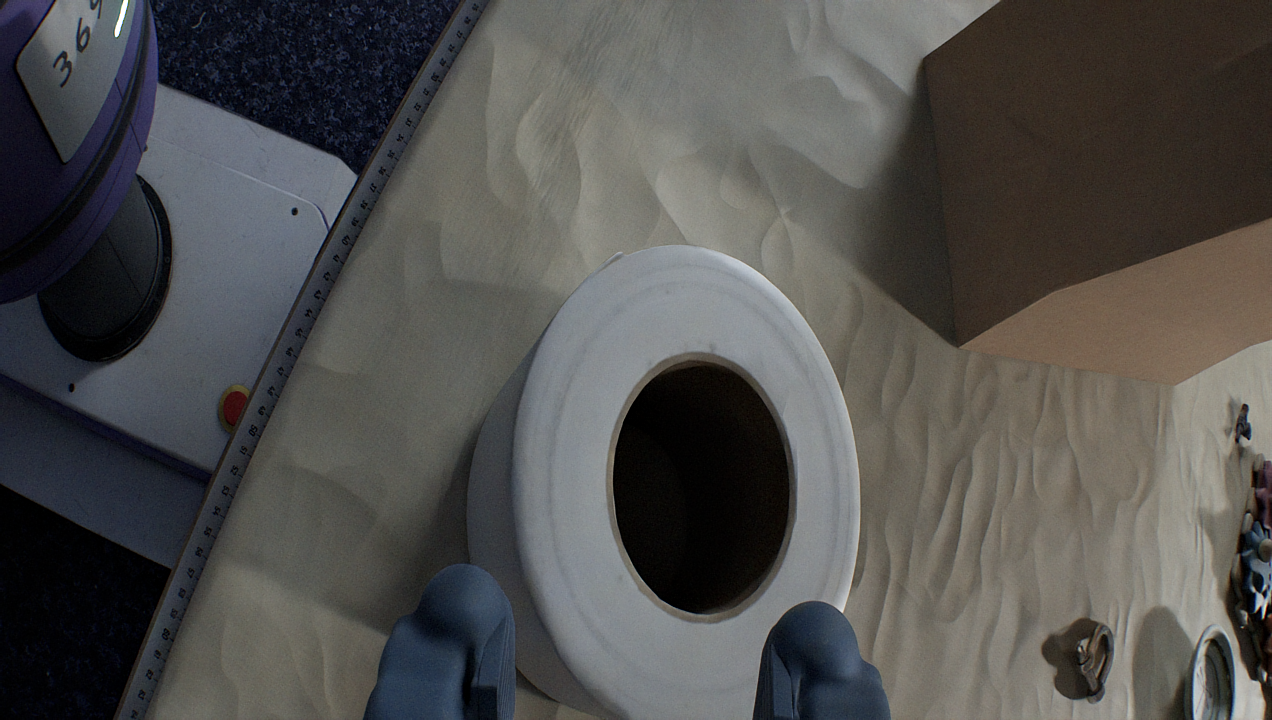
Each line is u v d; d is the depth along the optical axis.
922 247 0.519
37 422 0.857
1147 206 0.379
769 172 0.481
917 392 0.495
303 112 1.206
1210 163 0.341
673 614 0.293
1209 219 0.334
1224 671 0.571
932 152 0.540
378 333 0.378
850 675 0.224
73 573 0.951
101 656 0.947
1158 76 0.385
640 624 0.288
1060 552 0.524
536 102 0.432
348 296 0.376
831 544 0.324
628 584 0.289
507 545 0.290
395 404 0.375
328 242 0.431
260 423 0.400
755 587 0.311
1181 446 0.613
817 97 0.507
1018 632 0.495
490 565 0.326
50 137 0.412
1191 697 0.533
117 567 0.980
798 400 0.330
